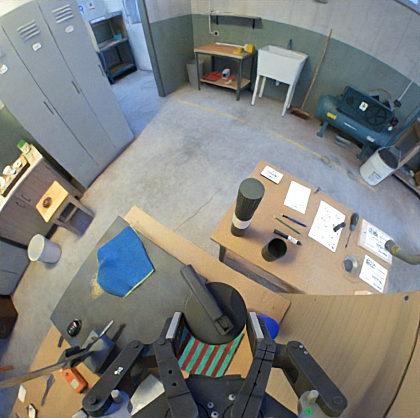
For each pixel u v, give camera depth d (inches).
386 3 20.26
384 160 54.81
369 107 52.14
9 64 17.58
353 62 51.31
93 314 17.28
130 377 2.88
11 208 37.05
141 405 14.35
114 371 2.71
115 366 2.86
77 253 55.78
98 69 42.04
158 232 25.70
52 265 53.26
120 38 91.88
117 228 22.15
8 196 34.56
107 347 14.61
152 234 25.57
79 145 53.34
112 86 112.70
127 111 92.20
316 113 73.07
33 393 12.34
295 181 31.28
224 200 64.43
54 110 37.63
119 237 20.89
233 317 5.48
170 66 84.42
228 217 28.33
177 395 2.22
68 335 15.72
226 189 66.40
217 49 72.50
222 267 23.53
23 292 47.23
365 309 8.93
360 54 46.08
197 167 71.03
